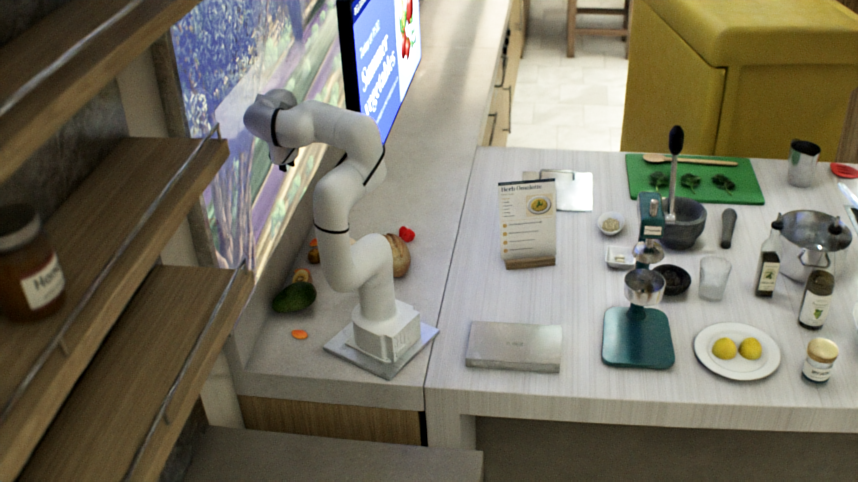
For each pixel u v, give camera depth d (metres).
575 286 2.103
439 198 2.474
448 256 2.229
